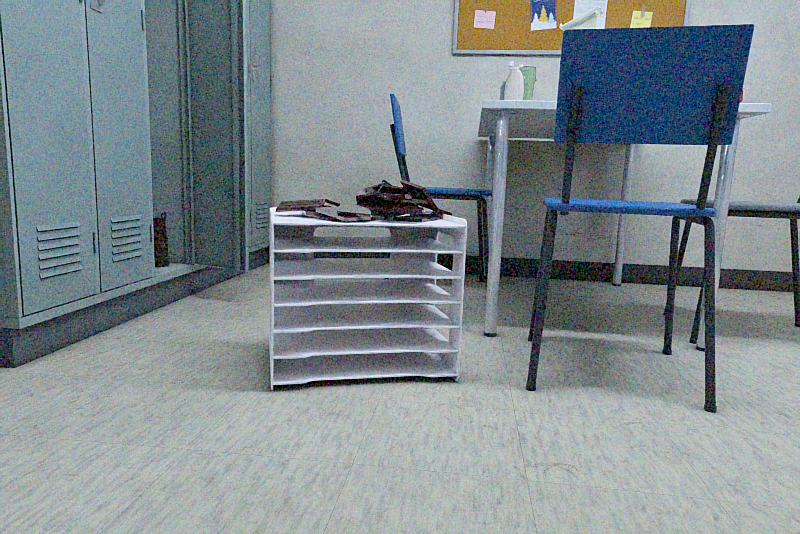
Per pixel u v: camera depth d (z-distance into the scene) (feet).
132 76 6.063
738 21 9.123
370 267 4.954
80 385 4.473
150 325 6.196
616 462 3.553
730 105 4.180
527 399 4.499
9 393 4.285
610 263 9.885
